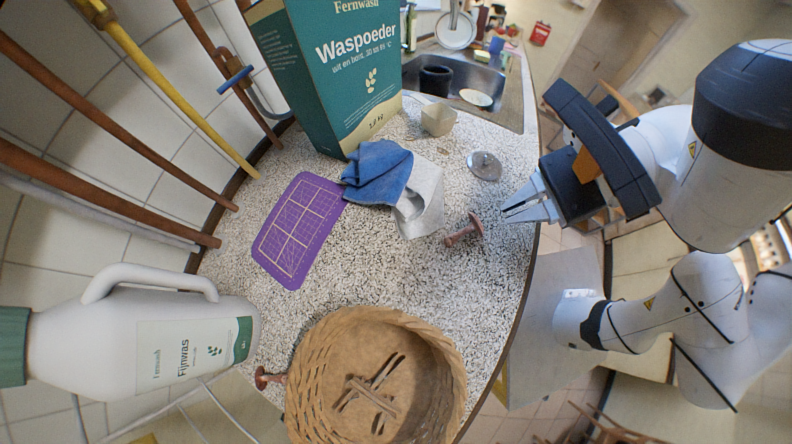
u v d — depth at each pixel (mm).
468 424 143
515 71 476
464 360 178
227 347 110
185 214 156
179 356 51
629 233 870
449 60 484
